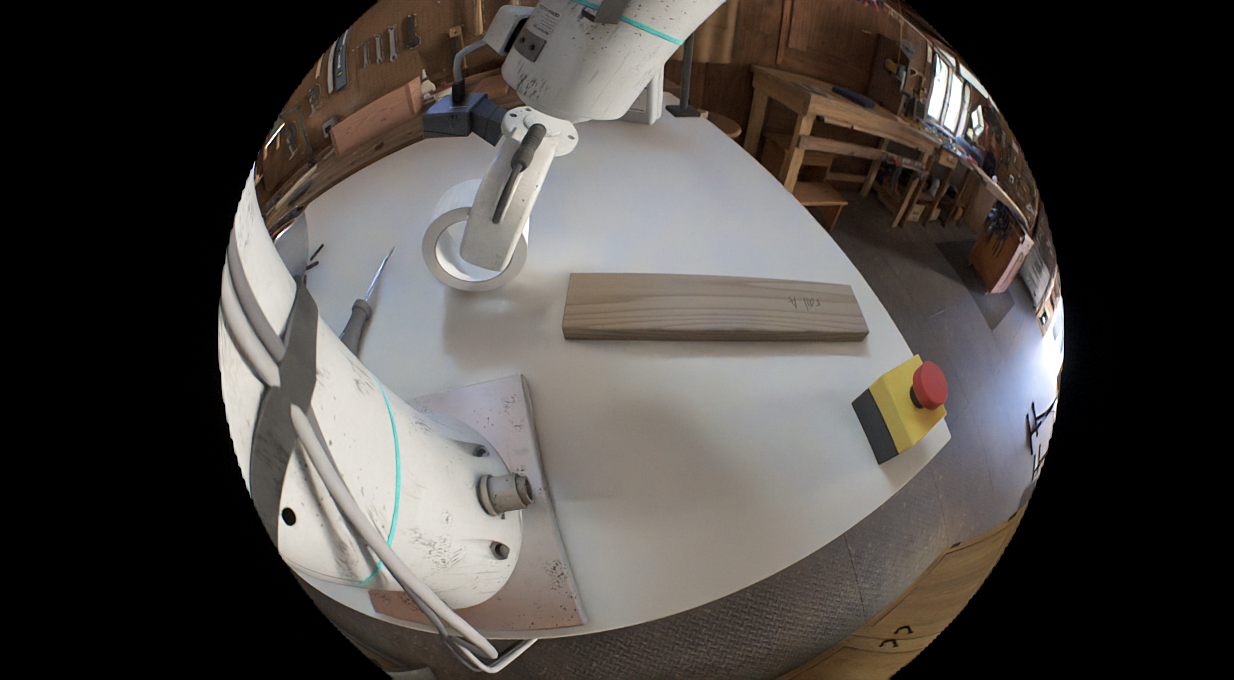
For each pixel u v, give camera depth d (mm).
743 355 299
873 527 913
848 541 898
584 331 291
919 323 1478
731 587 189
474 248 194
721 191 446
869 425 246
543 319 315
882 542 868
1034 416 995
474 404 245
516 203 175
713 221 404
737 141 1698
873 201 2188
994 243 1446
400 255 370
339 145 697
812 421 263
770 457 246
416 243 382
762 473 239
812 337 301
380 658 305
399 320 310
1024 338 1482
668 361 294
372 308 319
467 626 67
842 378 286
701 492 232
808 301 312
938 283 1698
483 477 179
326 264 371
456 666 552
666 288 314
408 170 521
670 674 648
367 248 384
